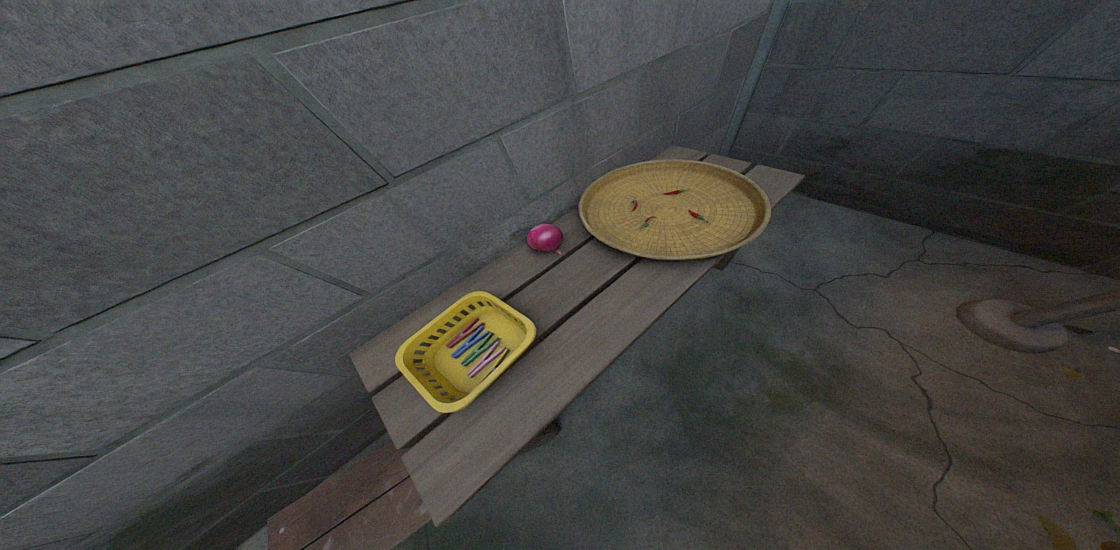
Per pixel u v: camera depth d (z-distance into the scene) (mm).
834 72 829
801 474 603
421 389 377
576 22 411
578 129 547
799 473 605
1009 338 689
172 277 293
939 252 910
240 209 295
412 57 311
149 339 312
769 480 604
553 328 489
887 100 802
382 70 301
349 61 281
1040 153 700
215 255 305
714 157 743
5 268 225
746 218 573
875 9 696
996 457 579
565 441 706
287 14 239
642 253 510
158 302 298
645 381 774
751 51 805
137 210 251
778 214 1123
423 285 530
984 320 722
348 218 371
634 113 630
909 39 697
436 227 470
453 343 464
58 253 237
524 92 425
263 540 659
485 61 363
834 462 609
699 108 811
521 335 467
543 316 489
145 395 343
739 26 693
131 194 243
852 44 764
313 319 426
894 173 920
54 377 281
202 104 239
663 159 772
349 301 448
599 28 442
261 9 229
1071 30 561
